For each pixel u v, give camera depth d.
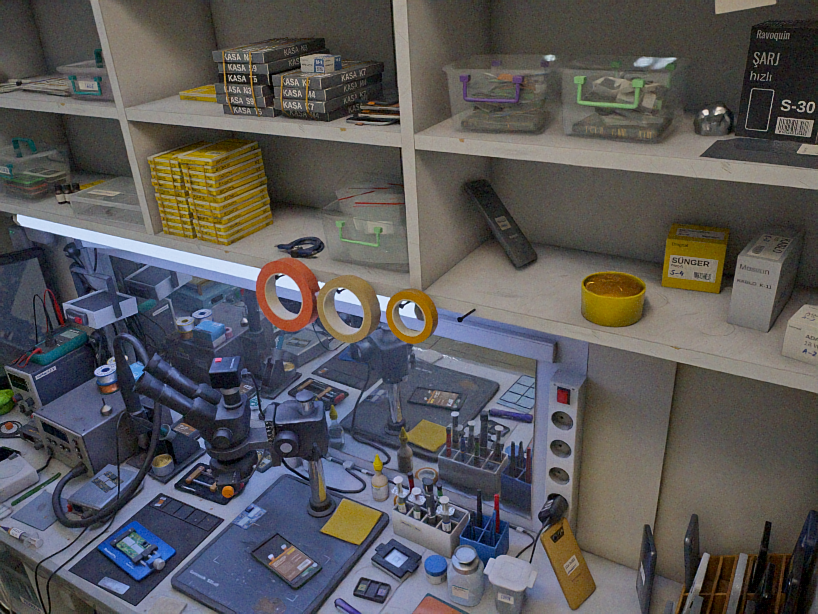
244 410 1.345
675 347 0.834
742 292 0.849
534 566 1.338
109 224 1.337
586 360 1.175
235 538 1.424
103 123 1.580
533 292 0.982
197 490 1.570
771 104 0.766
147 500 1.562
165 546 1.422
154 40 1.192
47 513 1.539
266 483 1.590
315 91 0.970
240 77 1.037
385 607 1.275
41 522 1.516
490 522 1.359
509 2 0.996
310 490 1.538
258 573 1.341
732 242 0.977
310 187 1.339
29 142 1.475
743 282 0.843
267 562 1.360
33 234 1.863
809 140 0.755
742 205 0.949
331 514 1.469
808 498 1.086
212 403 1.355
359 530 1.418
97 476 1.572
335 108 0.986
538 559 1.352
